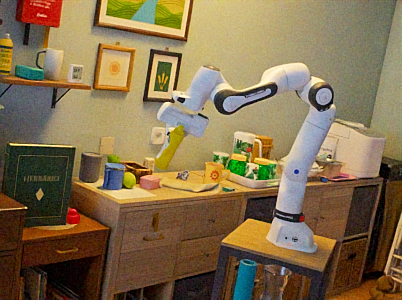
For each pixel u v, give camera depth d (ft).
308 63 12.679
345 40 13.503
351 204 12.668
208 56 10.466
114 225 8.029
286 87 7.966
